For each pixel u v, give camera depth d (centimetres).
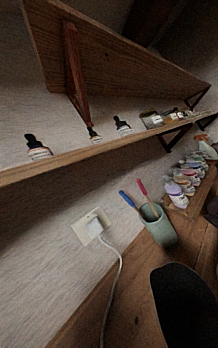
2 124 21.6
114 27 54.0
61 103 29.9
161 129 21.3
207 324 13.3
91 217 24.2
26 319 15.9
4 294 15.6
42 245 19.2
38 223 19.8
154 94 55.5
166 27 80.8
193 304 14.7
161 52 96.7
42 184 21.9
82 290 20.1
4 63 25.3
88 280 21.0
